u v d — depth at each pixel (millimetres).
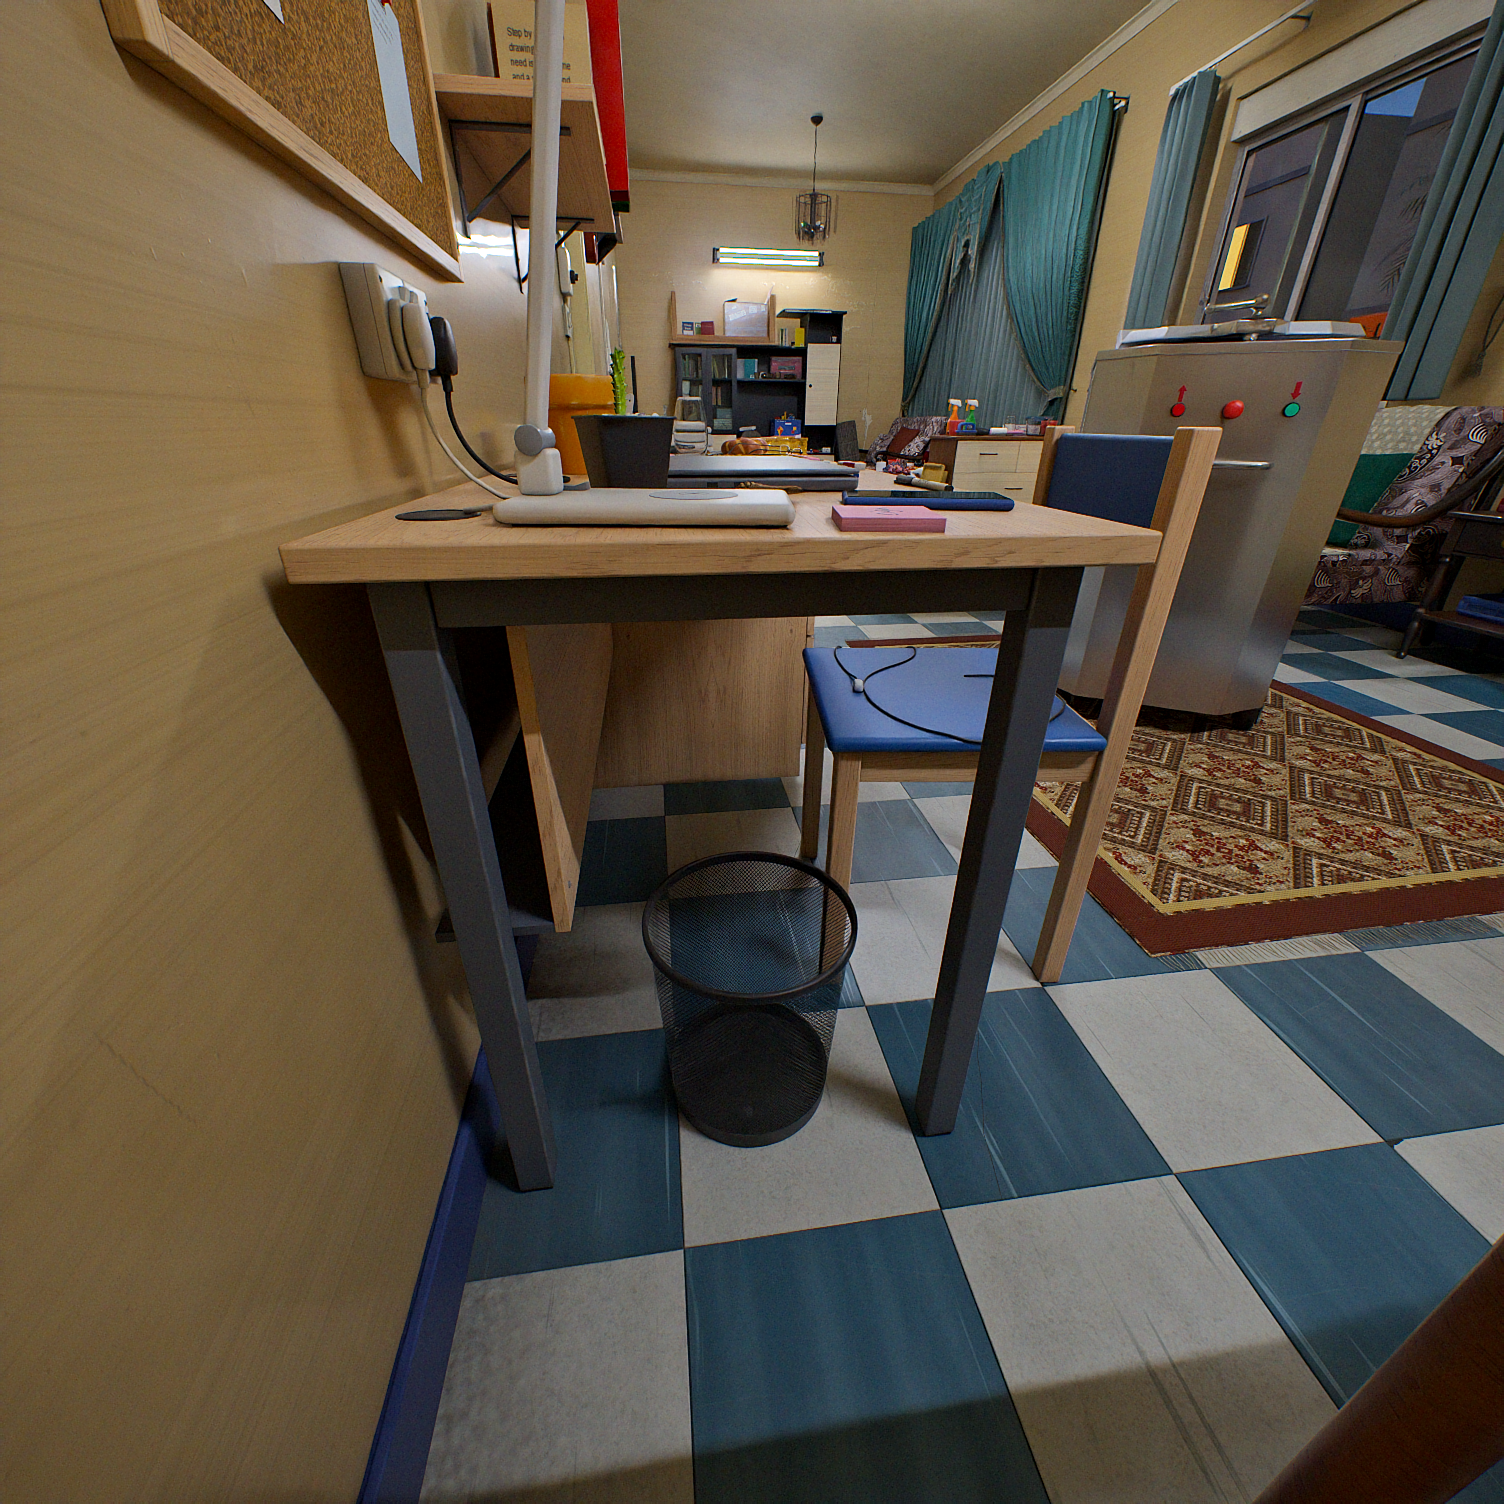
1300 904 1245
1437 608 2648
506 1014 643
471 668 885
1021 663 549
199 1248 340
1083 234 4667
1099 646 1879
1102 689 1922
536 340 473
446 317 861
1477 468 2452
